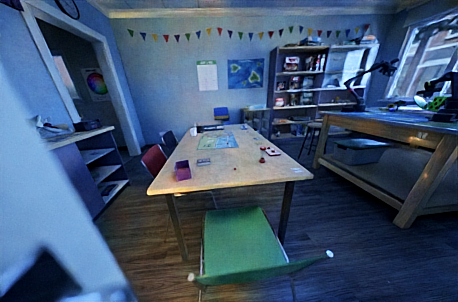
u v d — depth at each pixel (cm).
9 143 9.5
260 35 278.1
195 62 288.5
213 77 300.9
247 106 309.3
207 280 35.7
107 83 250.4
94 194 135.9
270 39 282.2
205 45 278.8
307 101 319.7
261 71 305.2
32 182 10.5
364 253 101.5
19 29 128.2
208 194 171.7
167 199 78.7
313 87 319.4
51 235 11.3
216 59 288.6
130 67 281.3
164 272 96.8
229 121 322.1
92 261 14.7
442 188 129.4
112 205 162.2
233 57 291.3
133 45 268.2
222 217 85.2
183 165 82.8
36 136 11.1
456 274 87.6
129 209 154.8
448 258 95.9
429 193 102.3
